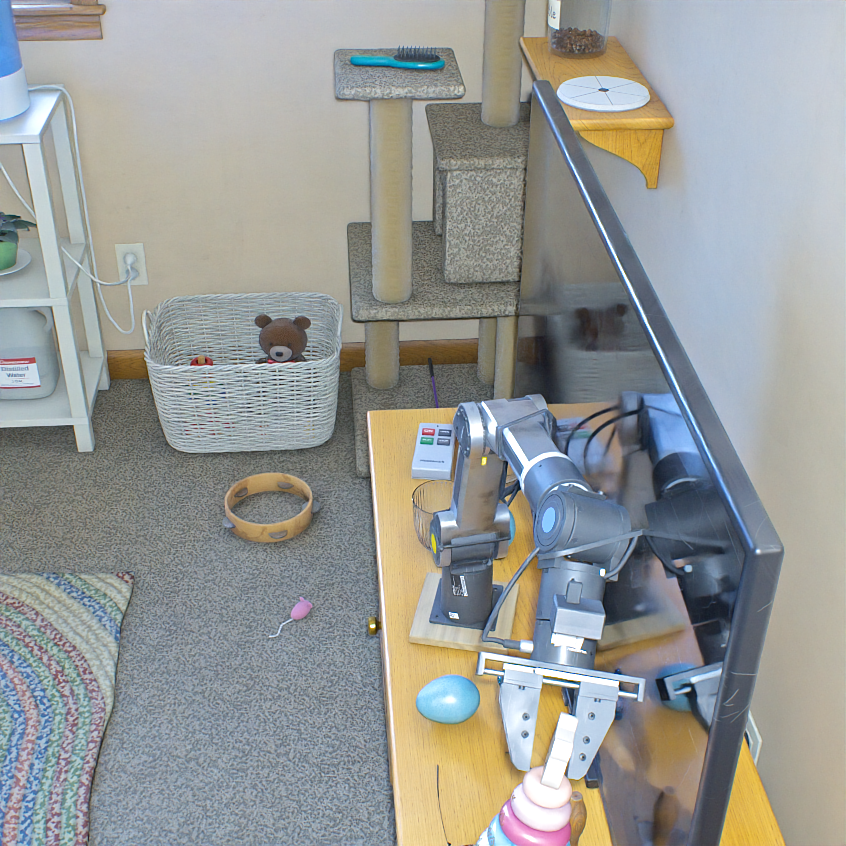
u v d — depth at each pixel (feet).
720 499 2.886
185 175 9.674
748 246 5.210
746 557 2.720
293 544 8.773
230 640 7.958
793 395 4.759
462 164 8.410
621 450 3.879
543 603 3.606
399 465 6.452
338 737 7.285
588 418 4.371
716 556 2.933
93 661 7.718
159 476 9.442
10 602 8.191
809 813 4.754
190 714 7.427
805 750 4.771
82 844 6.583
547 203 5.035
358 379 10.424
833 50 4.266
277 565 8.581
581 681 3.541
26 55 9.062
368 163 9.737
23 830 6.680
